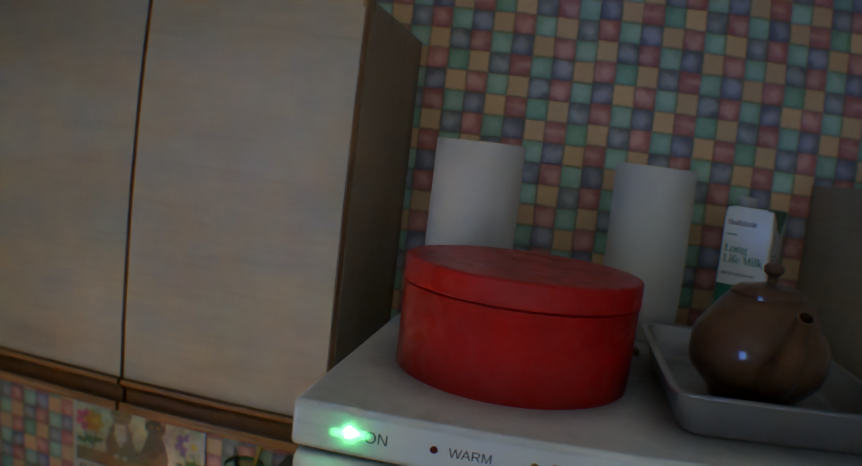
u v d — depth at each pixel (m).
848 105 1.032
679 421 0.600
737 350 0.643
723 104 1.071
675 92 1.083
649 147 1.099
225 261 0.905
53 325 0.968
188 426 0.928
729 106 1.069
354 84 0.853
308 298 0.888
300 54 0.863
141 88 0.913
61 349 0.969
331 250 0.876
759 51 1.052
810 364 0.627
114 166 0.926
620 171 0.947
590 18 1.098
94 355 0.958
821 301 0.949
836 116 1.037
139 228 0.926
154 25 0.897
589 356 0.627
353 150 0.872
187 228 0.912
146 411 0.939
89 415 1.331
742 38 1.055
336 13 0.850
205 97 0.892
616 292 0.630
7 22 0.944
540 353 0.614
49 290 0.964
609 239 0.963
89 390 0.976
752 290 0.670
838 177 1.044
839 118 1.036
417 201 1.177
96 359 0.958
